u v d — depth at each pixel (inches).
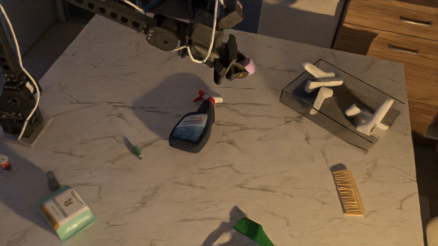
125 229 44.13
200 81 61.32
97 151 51.00
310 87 59.99
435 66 79.50
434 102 85.00
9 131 50.78
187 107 57.40
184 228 44.72
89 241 42.91
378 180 51.12
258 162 51.67
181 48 40.89
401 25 75.63
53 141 51.57
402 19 73.62
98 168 49.28
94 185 47.61
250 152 52.69
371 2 74.10
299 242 44.58
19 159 49.33
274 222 46.03
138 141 52.58
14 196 45.87
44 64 105.70
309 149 53.76
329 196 48.96
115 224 44.45
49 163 49.25
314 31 85.86
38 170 48.46
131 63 62.99
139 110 56.32
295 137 55.03
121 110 56.08
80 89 58.29
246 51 67.18
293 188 49.36
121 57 63.80
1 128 51.68
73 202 43.28
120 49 65.13
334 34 89.74
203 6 130.08
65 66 61.40
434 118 93.55
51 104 55.89
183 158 51.24
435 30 74.71
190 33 40.54
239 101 58.99
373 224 46.78
